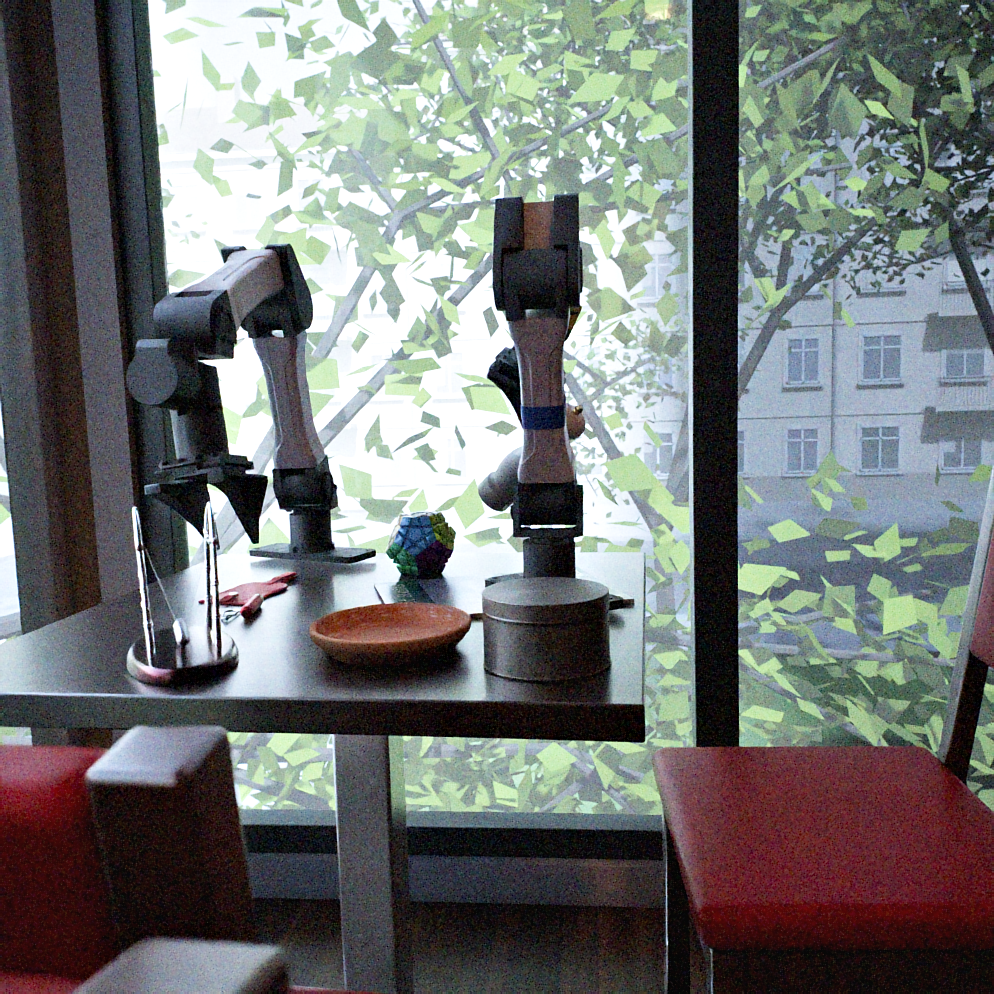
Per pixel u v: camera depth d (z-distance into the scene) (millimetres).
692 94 1633
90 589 1831
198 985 173
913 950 934
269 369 1314
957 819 1090
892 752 1293
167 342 972
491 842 1839
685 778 1223
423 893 1839
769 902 935
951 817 1095
